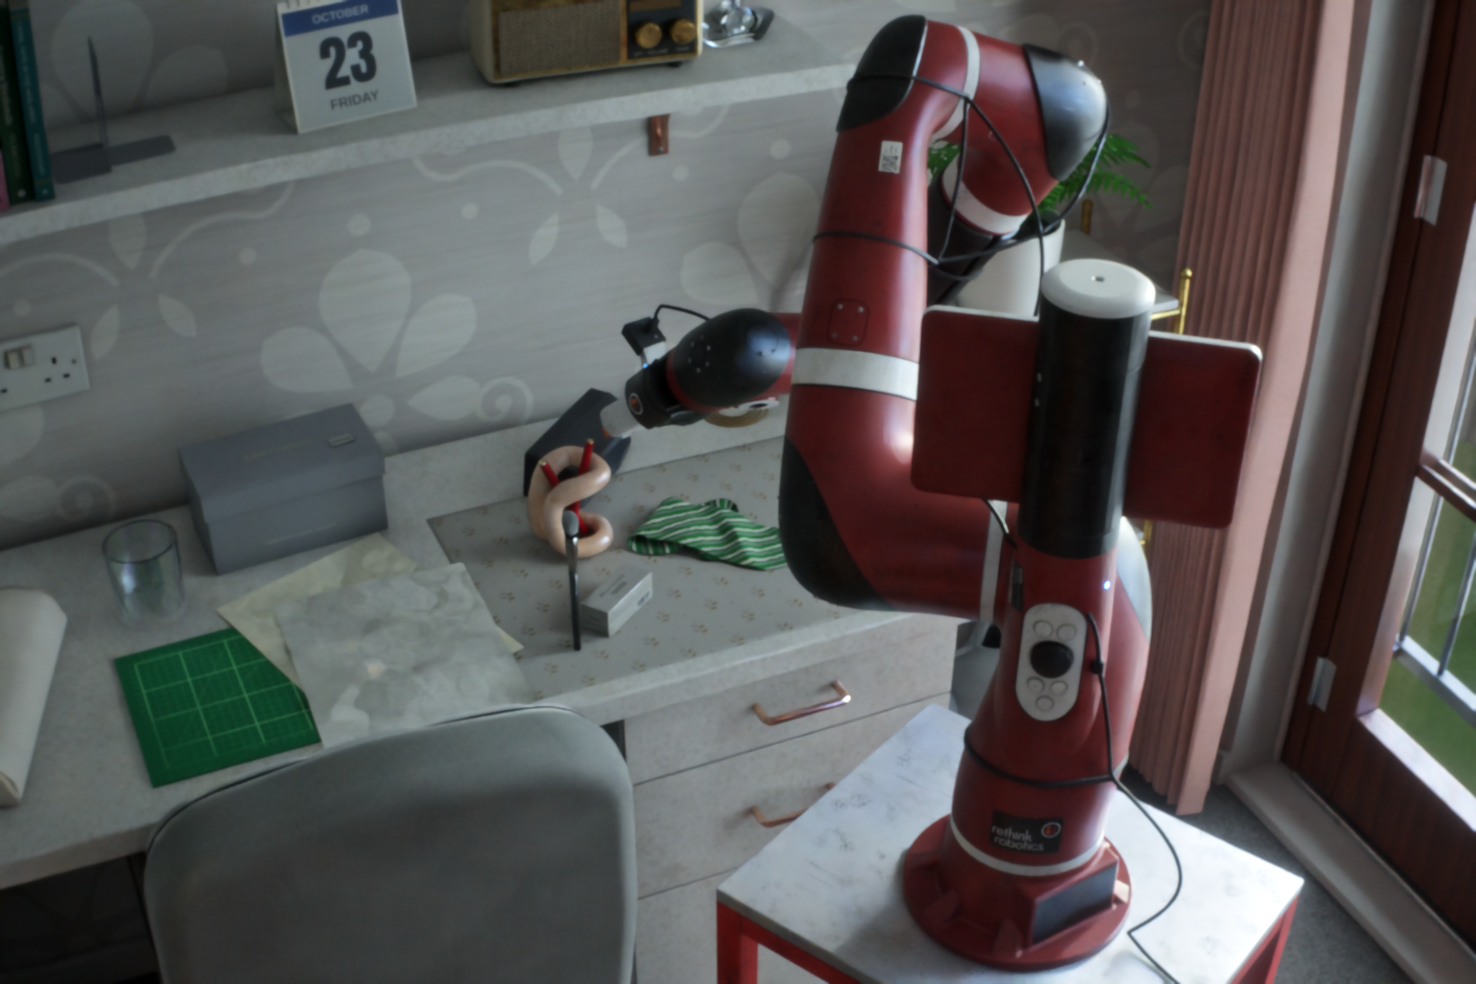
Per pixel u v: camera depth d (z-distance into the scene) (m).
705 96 1.885
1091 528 1.375
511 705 1.724
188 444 2.075
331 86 1.760
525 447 2.206
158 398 2.024
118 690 1.808
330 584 1.966
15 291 1.868
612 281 2.219
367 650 1.868
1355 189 2.275
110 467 2.042
